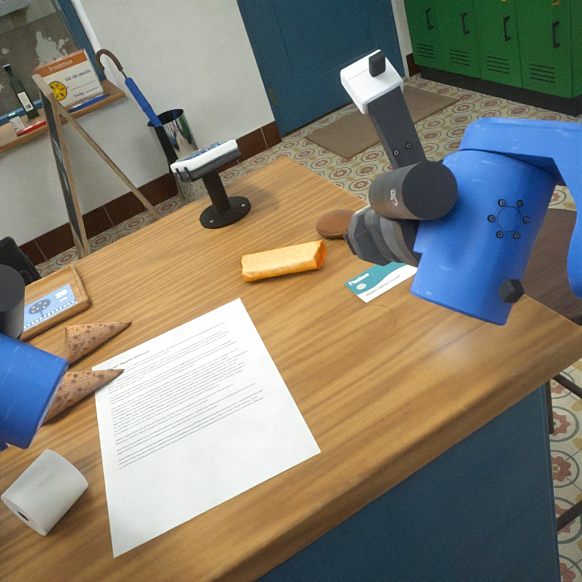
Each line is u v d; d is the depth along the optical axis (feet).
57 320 2.993
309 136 11.967
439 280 1.270
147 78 10.644
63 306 3.084
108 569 1.829
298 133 12.333
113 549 1.877
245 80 11.431
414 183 1.208
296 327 2.460
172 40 10.572
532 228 1.256
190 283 2.954
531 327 2.094
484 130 1.256
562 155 1.115
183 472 2.036
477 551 2.454
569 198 7.999
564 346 2.012
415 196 1.211
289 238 3.013
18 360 1.347
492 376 1.978
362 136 11.293
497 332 2.122
